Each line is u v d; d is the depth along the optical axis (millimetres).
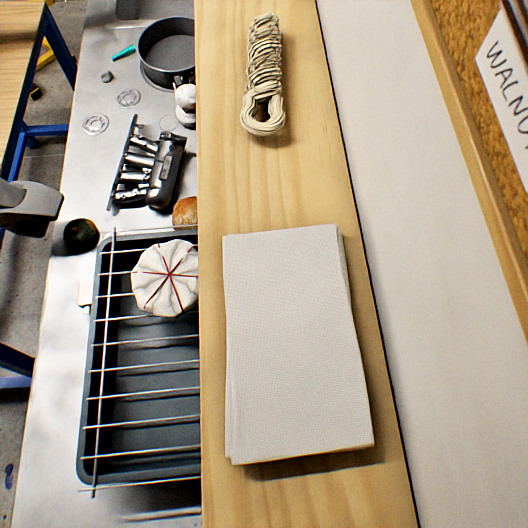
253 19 830
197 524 915
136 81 1460
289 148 698
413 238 435
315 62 781
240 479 495
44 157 2361
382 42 484
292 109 733
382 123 506
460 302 345
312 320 548
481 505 335
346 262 612
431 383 417
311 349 532
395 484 493
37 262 2093
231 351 532
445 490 402
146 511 925
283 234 601
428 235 398
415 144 412
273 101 701
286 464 502
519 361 272
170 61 1487
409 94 418
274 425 496
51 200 1094
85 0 2922
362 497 488
